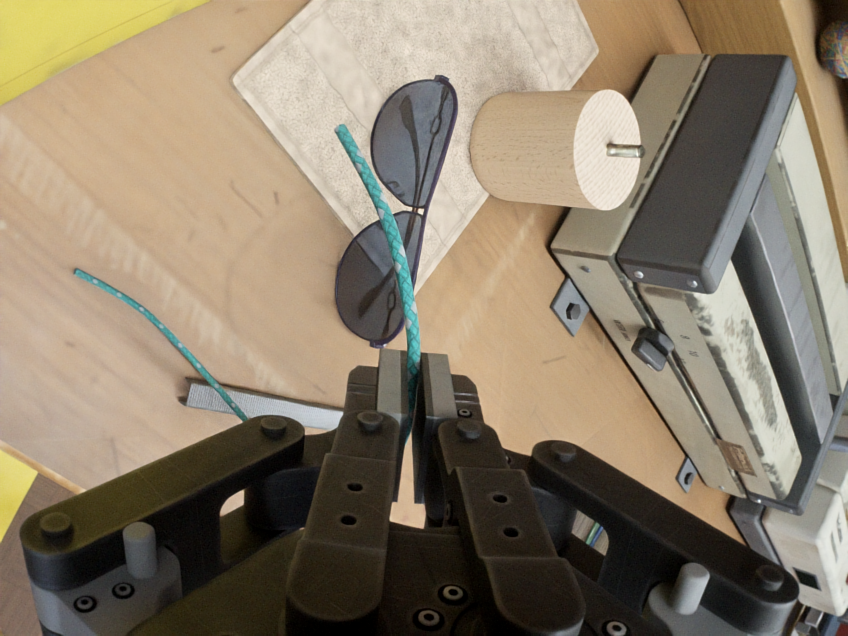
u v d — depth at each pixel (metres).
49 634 0.102
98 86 0.297
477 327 0.491
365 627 0.087
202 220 0.345
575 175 0.398
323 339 0.408
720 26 0.595
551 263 0.533
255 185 0.361
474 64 0.440
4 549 1.127
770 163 0.504
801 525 0.795
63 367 0.310
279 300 0.384
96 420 0.325
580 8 0.507
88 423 0.323
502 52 0.455
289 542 0.110
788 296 0.550
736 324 0.517
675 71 0.545
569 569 0.098
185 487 0.117
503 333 0.510
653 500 0.130
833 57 0.577
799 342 0.590
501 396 0.522
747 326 0.532
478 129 0.442
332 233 0.399
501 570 0.096
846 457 0.806
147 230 0.327
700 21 0.604
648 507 0.128
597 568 0.141
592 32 0.521
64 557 0.097
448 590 0.103
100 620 0.095
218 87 0.336
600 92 0.399
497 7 0.444
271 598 0.097
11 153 0.276
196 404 0.351
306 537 0.102
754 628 0.106
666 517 0.125
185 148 0.332
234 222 0.357
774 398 0.608
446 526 0.129
